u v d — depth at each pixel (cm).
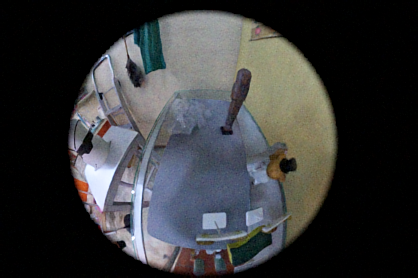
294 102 10.7
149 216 10.8
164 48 23.7
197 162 19.4
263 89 21.8
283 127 16.4
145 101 56.3
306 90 5.8
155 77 40.6
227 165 19.0
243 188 15.6
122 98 40.6
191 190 15.5
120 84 34.1
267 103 21.8
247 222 10.3
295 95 9.6
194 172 18.0
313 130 6.6
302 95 7.5
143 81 40.4
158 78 41.9
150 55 20.1
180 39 20.2
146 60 20.9
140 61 26.1
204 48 27.2
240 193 14.9
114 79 24.7
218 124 27.4
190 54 30.5
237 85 12.2
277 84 14.4
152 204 12.7
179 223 11.0
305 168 8.5
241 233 5.4
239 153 21.0
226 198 14.5
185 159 19.8
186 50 27.7
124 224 43.0
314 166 6.0
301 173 9.4
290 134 14.0
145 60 20.5
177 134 24.5
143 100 54.9
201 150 21.4
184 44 23.8
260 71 19.4
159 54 26.2
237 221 11.1
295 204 8.0
